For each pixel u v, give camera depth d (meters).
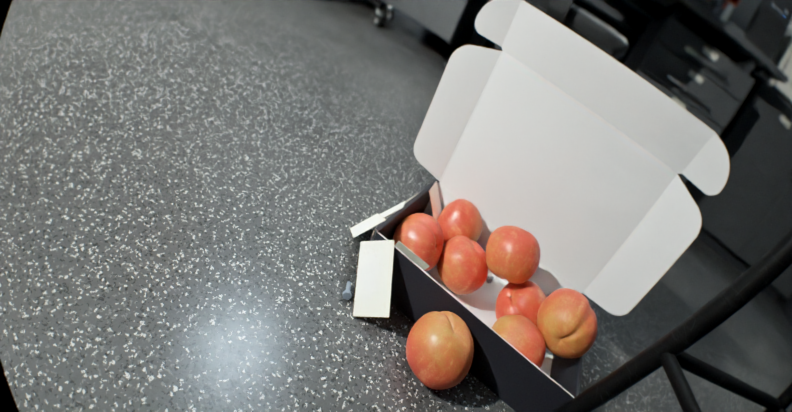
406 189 0.796
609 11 1.869
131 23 0.794
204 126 0.640
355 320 0.483
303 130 0.785
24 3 0.649
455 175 0.688
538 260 0.552
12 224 0.344
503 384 0.483
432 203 0.666
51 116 0.483
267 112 0.773
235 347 0.384
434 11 1.743
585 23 1.106
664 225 0.532
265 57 0.980
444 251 0.591
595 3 1.887
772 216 1.558
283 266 0.495
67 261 0.355
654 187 0.534
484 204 0.678
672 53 1.383
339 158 0.766
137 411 0.296
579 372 0.477
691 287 1.183
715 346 0.928
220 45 0.913
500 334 0.489
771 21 1.288
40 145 0.438
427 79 1.562
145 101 0.614
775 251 0.273
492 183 0.658
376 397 0.416
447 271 0.577
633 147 0.533
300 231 0.558
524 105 0.592
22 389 0.248
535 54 0.557
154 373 0.326
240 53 0.929
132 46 0.724
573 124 0.565
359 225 0.598
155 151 0.539
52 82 0.533
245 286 0.446
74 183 0.427
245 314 0.418
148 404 0.304
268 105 0.796
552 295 0.514
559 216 0.619
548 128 0.585
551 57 0.547
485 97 0.618
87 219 0.403
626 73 0.499
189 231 0.465
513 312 0.554
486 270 0.582
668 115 0.490
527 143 0.608
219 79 0.785
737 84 1.304
